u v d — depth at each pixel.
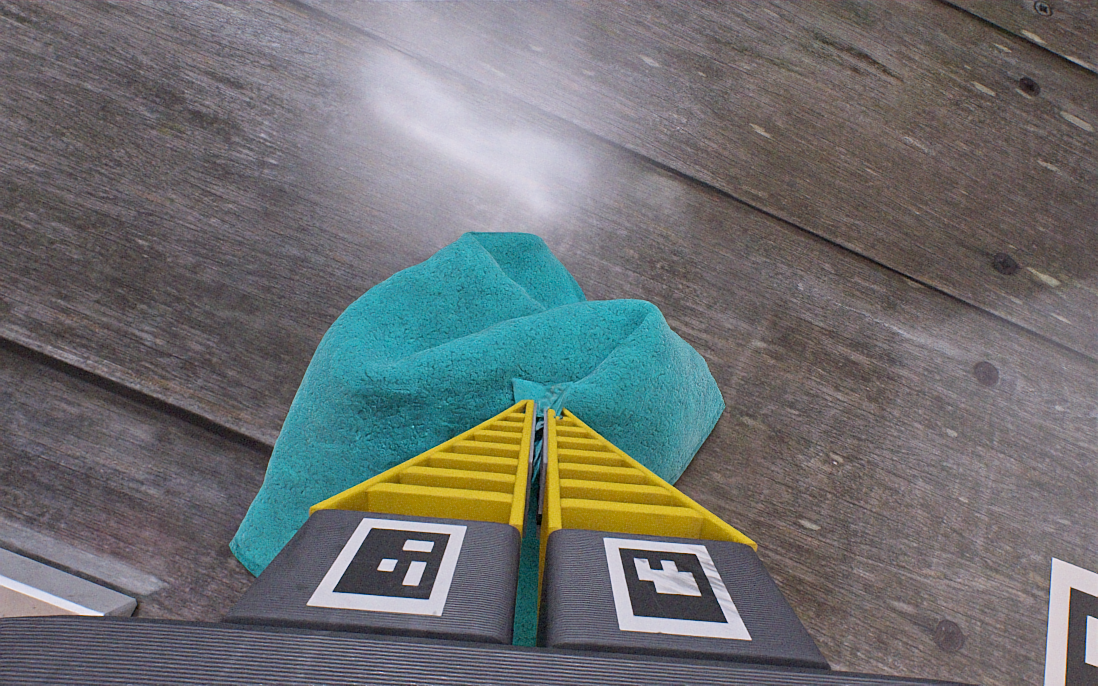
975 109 0.254
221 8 0.205
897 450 0.205
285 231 0.188
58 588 0.144
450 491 0.085
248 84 0.199
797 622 0.061
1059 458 0.215
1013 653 0.193
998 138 0.252
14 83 0.186
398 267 0.191
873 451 0.203
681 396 0.157
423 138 0.205
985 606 0.195
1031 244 0.240
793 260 0.218
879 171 0.236
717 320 0.206
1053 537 0.206
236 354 0.176
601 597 0.062
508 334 0.152
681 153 0.222
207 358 0.174
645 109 0.225
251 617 0.054
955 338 0.221
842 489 0.198
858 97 0.244
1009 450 0.213
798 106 0.238
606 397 0.145
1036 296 0.233
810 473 0.197
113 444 0.164
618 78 0.226
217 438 0.169
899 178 0.237
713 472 0.191
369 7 0.215
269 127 0.197
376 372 0.140
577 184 0.211
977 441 0.211
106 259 0.177
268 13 0.208
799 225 0.223
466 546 0.069
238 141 0.193
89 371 0.168
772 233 0.220
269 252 0.186
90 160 0.184
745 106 0.233
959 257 0.232
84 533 0.157
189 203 0.185
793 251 0.219
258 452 0.170
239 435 0.170
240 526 0.159
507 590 0.062
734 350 0.204
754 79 0.237
